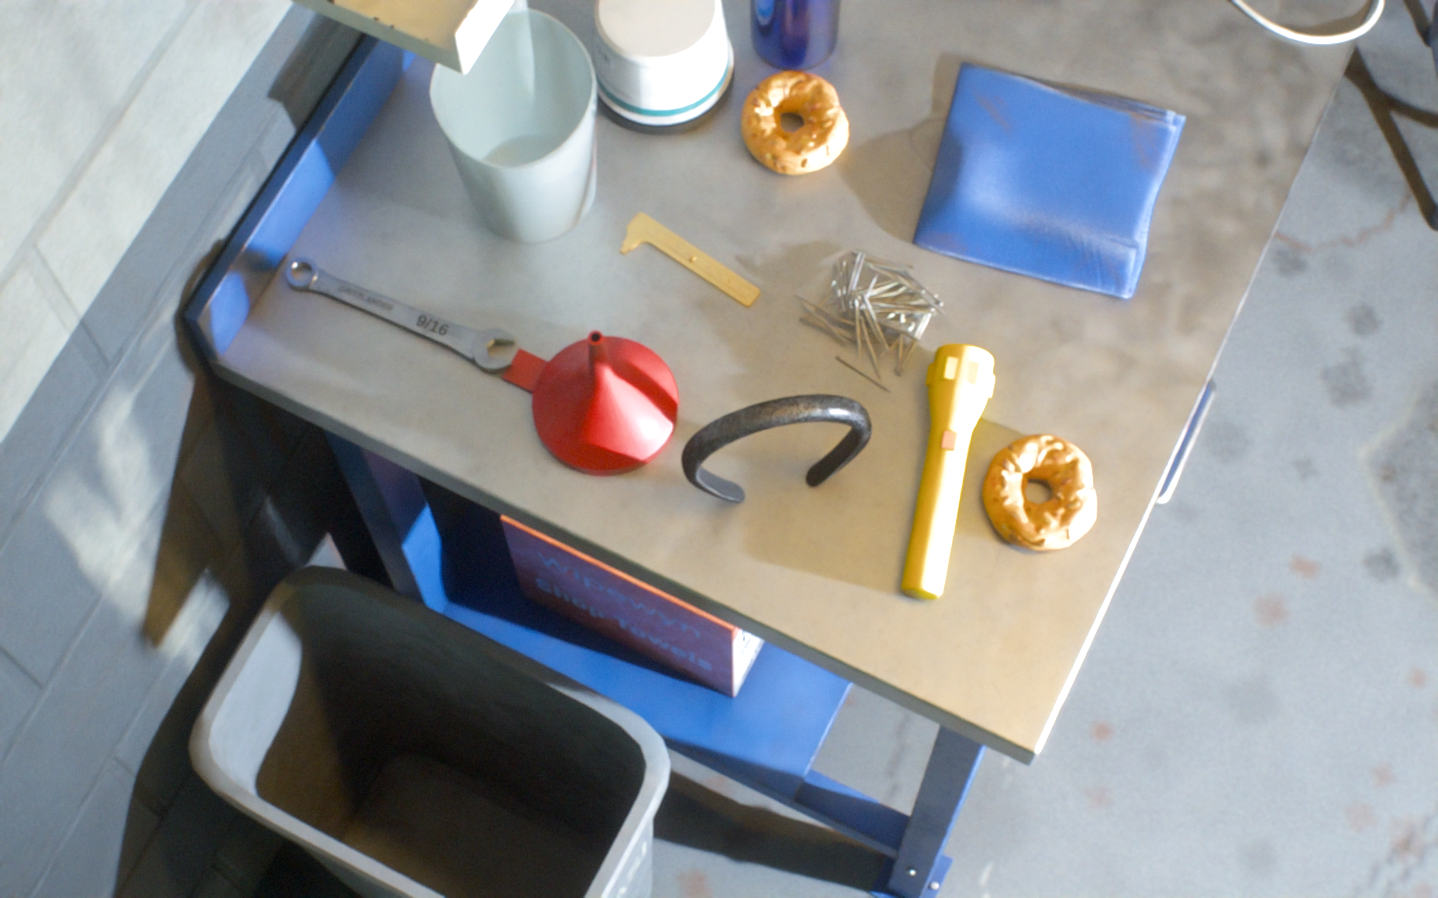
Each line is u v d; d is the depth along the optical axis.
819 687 2.314
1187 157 1.753
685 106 1.740
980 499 1.648
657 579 1.639
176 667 1.938
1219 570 2.569
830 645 1.608
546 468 1.663
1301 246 2.726
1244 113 1.768
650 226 1.734
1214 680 2.520
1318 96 1.773
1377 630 2.538
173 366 1.668
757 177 1.752
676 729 2.300
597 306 1.712
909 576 1.599
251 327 1.711
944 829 2.079
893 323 1.702
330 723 2.247
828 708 2.306
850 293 1.697
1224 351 2.674
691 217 1.739
